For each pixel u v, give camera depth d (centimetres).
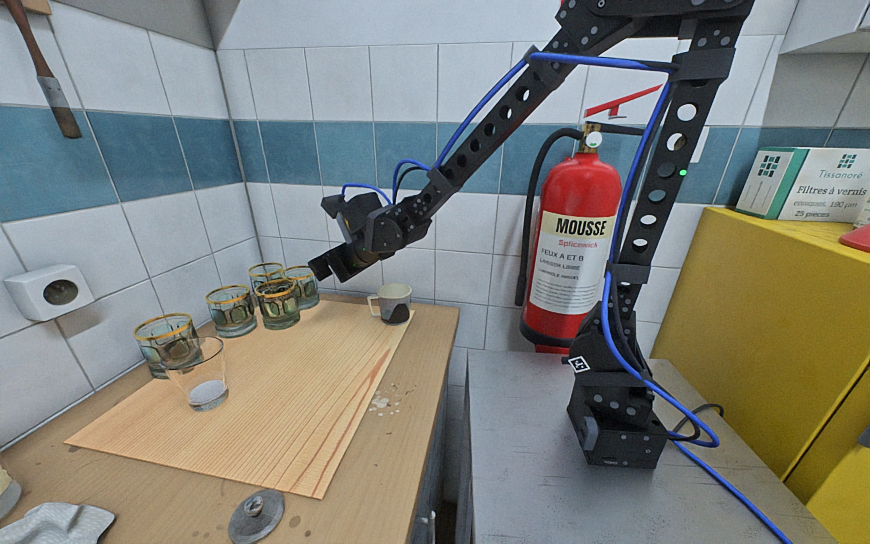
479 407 50.9
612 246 35.6
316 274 61.2
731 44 26.3
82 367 53.0
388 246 52.2
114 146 54.6
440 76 65.6
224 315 67.0
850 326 37.9
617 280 36.3
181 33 64.2
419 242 81.4
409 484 41.4
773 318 48.1
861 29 43.1
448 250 80.9
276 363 62.3
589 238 57.0
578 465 42.2
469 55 63.2
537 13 58.8
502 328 87.2
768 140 60.0
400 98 68.6
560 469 41.6
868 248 39.7
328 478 41.6
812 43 48.9
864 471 37.6
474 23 61.2
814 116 57.4
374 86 68.6
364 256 58.8
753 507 37.1
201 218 72.1
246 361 62.7
